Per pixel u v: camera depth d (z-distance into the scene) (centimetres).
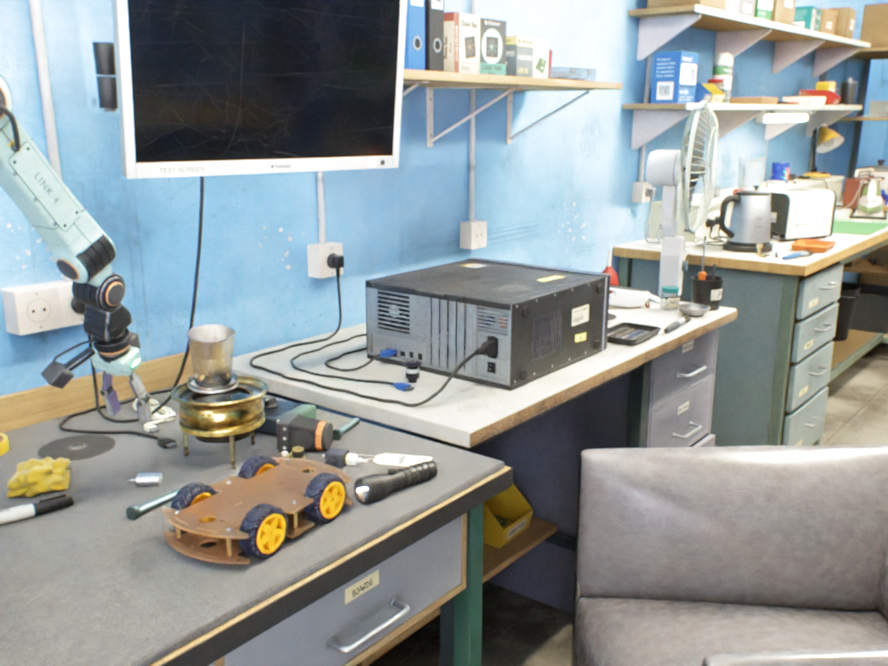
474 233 253.3
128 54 121.3
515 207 275.7
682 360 231.0
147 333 177.3
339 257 206.7
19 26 149.2
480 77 198.2
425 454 144.6
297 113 142.6
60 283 159.1
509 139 266.0
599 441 229.4
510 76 207.4
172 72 126.4
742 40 369.1
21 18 149.2
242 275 193.8
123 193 168.4
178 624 97.1
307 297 210.4
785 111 394.7
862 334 490.6
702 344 240.5
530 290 179.0
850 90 475.5
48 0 152.2
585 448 232.5
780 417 310.1
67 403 163.5
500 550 227.3
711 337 245.1
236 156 137.1
